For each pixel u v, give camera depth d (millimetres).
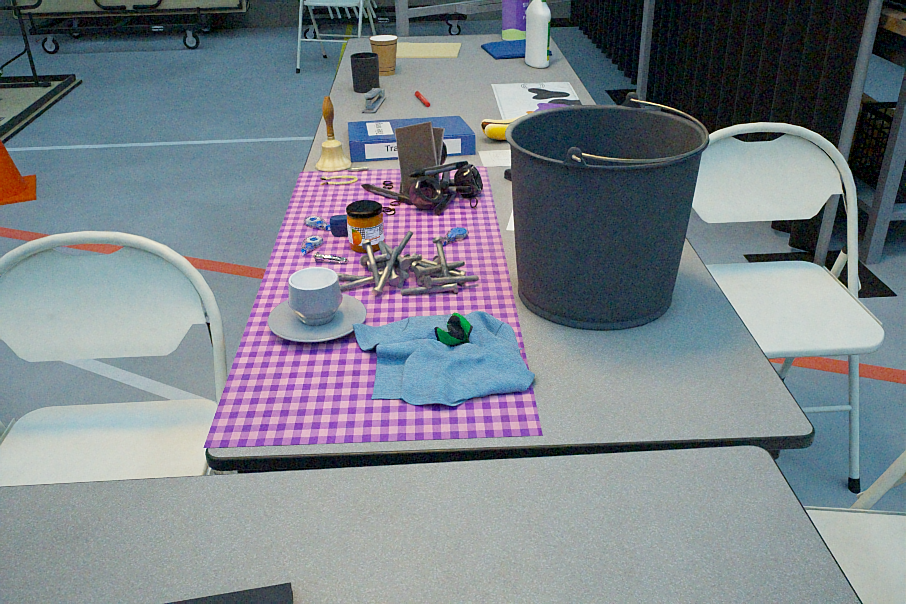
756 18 3356
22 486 974
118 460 1475
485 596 820
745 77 3477
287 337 1217
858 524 1299
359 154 1922
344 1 5608
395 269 1413
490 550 873
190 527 910
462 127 2016
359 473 983
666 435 1033
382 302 1342
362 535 895
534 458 1000
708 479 962
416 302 1340
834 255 3107
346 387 1136
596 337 1238
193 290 1487
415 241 1543
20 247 1454
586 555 864
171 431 1542
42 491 966
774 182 1975
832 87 2801
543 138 1350
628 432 1040
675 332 1246
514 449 1019
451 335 1190
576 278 1214
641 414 1072
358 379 1152
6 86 5424
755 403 1088
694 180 1193
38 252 1474
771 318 1861
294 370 1175
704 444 1025
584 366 1171
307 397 1117
